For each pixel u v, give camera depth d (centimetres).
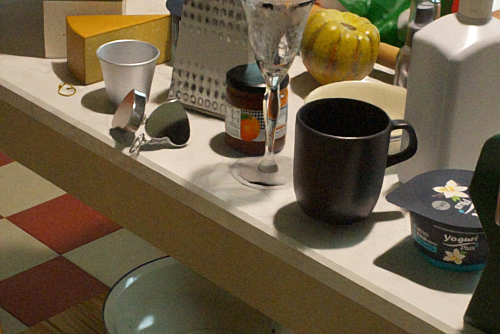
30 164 157.1
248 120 127.8
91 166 147.2
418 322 106.8
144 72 136.1
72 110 137.5
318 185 114.4
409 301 107.7
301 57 142.7
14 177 289.5
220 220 122.1
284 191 123.7
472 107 117.4
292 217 119.3
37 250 262.5
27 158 157.2
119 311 197.1
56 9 146.5
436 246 110.4
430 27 117.7
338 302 123.1
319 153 112.8
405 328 108.2
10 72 145.6
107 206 147.5
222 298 209.1
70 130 136.3
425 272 111.9
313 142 112.7
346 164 112.6
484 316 103.2
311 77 148.1
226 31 133.3
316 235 116.6
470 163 120.7
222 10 140.1
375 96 136.6
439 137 118.0
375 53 141.4
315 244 115.2
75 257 260.8
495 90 118.0
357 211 115.8
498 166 97.1
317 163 113.4
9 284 251.1
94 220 274.2
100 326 206.4
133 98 130.5
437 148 118.6
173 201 137.6
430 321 105.9
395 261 113.3
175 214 138.1
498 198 96.6
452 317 105.9
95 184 147.8
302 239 115.9
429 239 110.5
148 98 139.5
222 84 135.7
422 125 119.8
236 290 134.5
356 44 139.0
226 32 133.3
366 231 117.7
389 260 113.4
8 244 264.1
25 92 141.3
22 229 269.9
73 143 148.4
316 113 118.7
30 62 148.4
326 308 124.7
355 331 122.7
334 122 119.9
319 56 139.5
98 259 260.5
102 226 272.2
